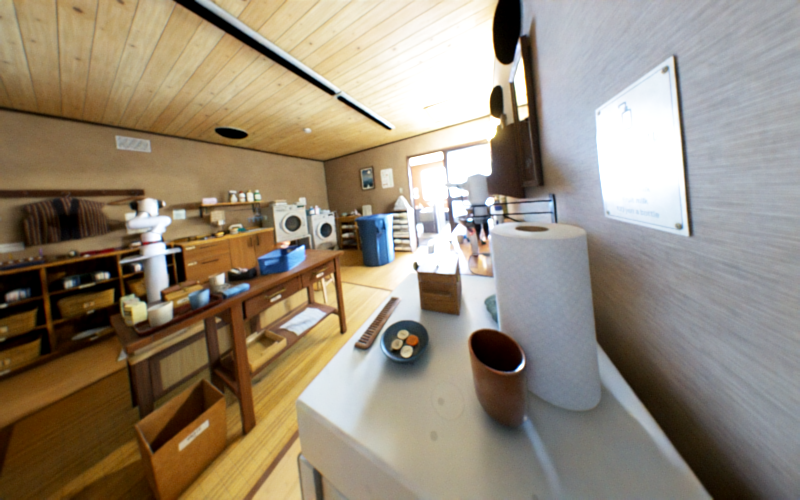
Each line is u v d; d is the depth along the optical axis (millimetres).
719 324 177
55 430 997
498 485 172
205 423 781
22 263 1480
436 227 4875
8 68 1262
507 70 1120
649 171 233
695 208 187
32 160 1711
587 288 224
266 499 680
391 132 3278
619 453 184
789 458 141
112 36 1125
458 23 1286
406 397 256
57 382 1318
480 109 2720
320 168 4743
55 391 1245
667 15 195
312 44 1329
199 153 2731
